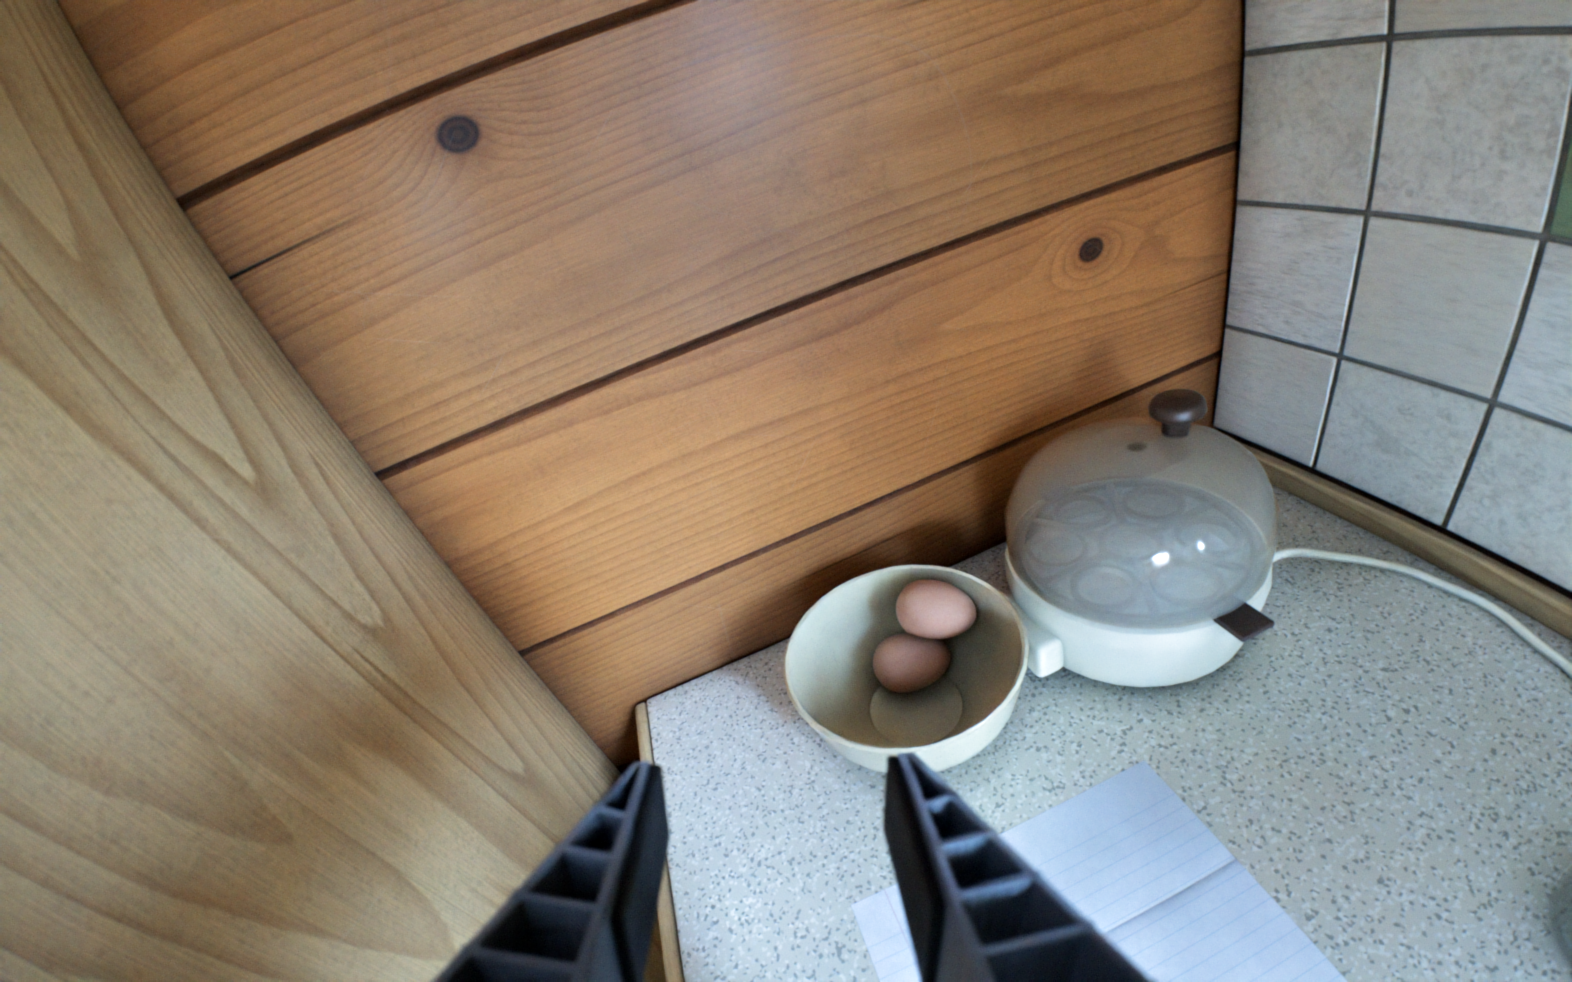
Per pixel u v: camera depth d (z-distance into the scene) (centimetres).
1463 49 25.0
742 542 46.2
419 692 30.9
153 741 16.2
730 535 45.6
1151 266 43.7
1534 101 23.0
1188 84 37.2
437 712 31.7
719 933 33.8
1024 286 41.7
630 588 45.5
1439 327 32.5
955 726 39.5
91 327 19.1
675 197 32.9
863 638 45.6
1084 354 46.2
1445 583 35.4
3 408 14.9
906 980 29.1
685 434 40.4
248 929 16.4
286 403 29.5
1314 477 44.9
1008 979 6.8
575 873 8.5
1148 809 32.0
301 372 31.8
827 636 44.2
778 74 31.1
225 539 22.2
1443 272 31.0
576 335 35.2
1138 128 37.9
